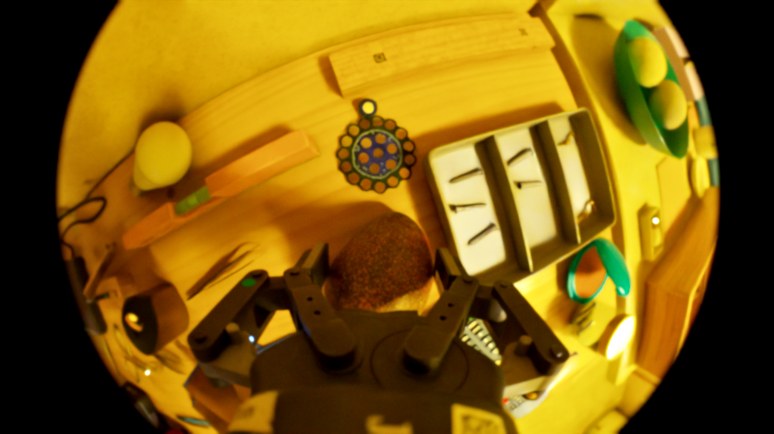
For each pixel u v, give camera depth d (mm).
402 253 150
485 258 211
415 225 180
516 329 84
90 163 152
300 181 207
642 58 170
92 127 117
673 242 229
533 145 216
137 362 178
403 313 94
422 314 211
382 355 71
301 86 208
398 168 210
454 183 208
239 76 205
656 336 184
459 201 211
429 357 61
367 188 207
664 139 207
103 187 188
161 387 185
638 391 999
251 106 205
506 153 214
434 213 213
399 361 67
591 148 208
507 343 88
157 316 149
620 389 1222
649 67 167
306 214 206
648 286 214
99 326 158
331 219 208
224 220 201
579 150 220
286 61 219
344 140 207
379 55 194
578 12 214
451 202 210
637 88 162
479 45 200
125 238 154
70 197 156
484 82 219
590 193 221
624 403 1149
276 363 61
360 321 87
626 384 1215
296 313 92
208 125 201
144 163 142
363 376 61
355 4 174
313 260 131
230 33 145
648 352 195
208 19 119
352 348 64
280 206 205
